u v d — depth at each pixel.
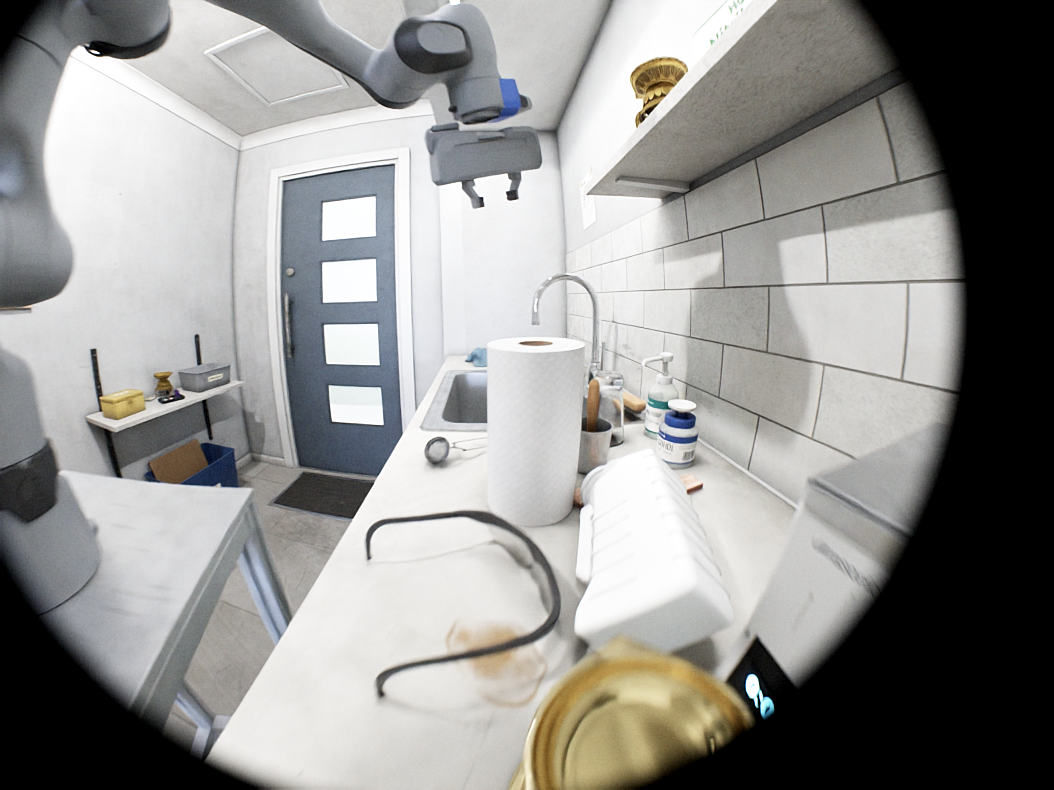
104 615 0.112
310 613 0.197
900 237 0.131
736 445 0.372
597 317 0.865
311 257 1.850
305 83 1.366
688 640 0.115
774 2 0.107
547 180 1.476
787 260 0.288
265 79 1.264
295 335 1.883
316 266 1.849
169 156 1.276
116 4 0.138
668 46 0.455
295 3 0.253
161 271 1.311
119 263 1.051
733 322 0.404
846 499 0.065
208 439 1.570
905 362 0.128
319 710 0.111
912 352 0.121
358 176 1.799
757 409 0.338
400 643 0.177
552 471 0.323
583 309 1.229
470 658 0.137
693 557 0.138
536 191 1.484
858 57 0.107
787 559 0.084
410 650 0.171
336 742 0.090
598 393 0.445
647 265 0.698
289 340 1.828
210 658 0.522
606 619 0.141
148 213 1.197
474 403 1.163
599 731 0.061
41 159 0.143
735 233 0.387
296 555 1.109
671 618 0.121
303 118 1.711
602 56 0.770
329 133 1.785
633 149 0.398
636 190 0.574
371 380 1.841
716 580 0.129
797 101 0.197
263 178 1.846
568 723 0.067
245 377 1.918
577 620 0.155
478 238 1.524
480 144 0.427
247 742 0.075
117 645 0.094
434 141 0.406
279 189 1.834
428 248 1.752
